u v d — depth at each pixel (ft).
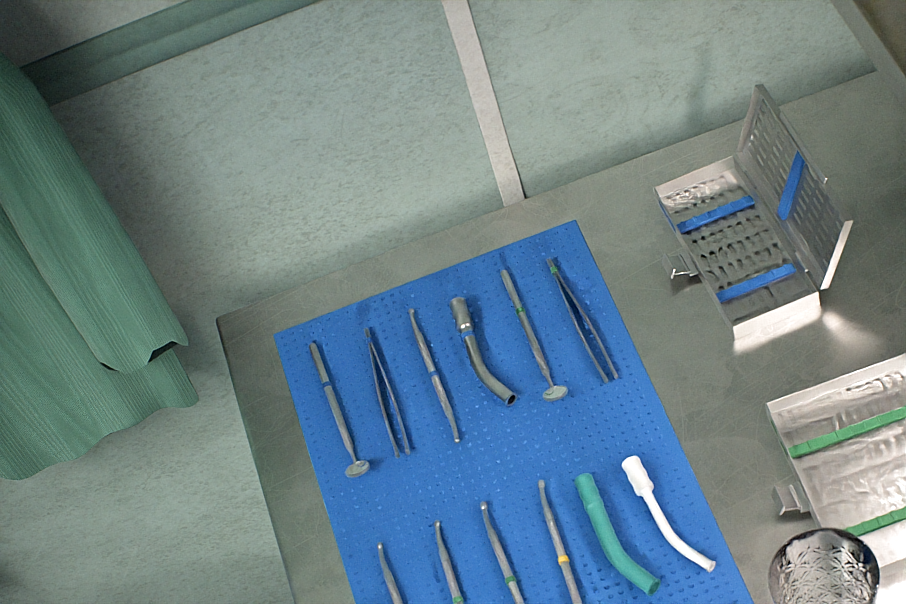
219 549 6.728
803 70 5.741
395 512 4.939
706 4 5.374
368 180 5.490
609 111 5.602
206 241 5.457
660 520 4.744
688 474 4.849
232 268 5.588
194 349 5.819
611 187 5.478
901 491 4.709
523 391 5.095
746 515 4.758
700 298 5.184
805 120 5.502
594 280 5.275
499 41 5.221
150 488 6.304
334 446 5.099
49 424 5.493
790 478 4.798
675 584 4.669
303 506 5.012
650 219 5.381
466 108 5.390
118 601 6.773
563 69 5.395
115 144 5.029
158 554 6.624
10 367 5.237
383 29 5.038
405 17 5.031
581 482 4.825
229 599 7.010
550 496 4.884
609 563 4.732
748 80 5.696
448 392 5.137
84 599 6.690
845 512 4.711
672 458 4.886
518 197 5.762
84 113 4.901
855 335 5.021
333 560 4.896
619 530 4.783
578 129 5.620
